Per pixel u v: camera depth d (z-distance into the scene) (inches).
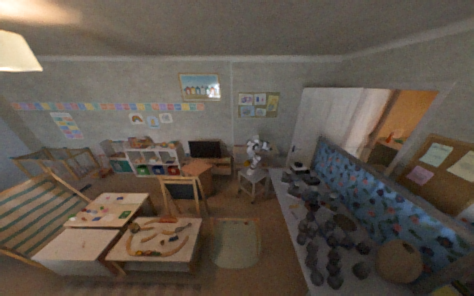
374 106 110.74
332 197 58.83
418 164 51.86
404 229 40.17
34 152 125.25
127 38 58.09
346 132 90.52
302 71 96.75
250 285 60.13
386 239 45.57
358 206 56.21
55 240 60.32
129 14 37.98
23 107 113.91
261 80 100.14
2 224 58.42
